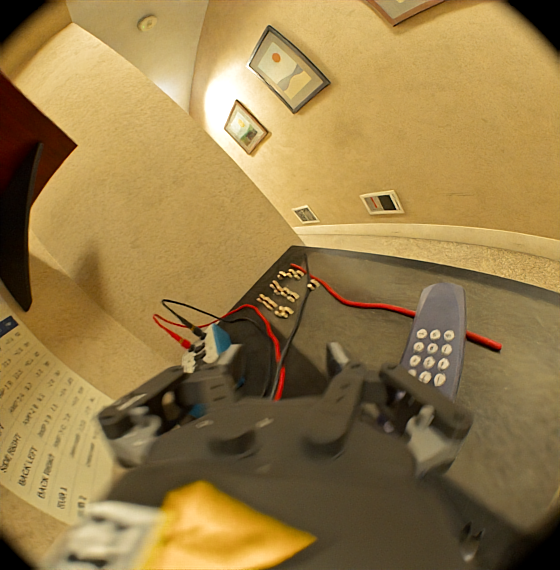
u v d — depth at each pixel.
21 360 0.120
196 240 0.459
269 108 1.323
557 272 0.397
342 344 0.214
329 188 1.761
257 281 0.492
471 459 0.064
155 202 0.400
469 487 0.051
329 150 1.359
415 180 1.024
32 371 0.130
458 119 0.506
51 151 0.158
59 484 0.063
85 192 0.319
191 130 0.383
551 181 0.265
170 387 0.085
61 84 0.159
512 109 0.233
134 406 0.062
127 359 0.351
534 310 0.080
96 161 0.309
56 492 0.053
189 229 0.447
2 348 0.097
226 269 0.503
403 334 0.171
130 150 0.339
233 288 0.521
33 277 0.220
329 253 0.362
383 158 1.078
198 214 0.446
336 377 0.080
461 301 0.123
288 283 0.386
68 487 0.069
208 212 0.454
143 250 0.414
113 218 0.367
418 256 1.266
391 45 0.398
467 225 0.924
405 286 0.204
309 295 0.317
